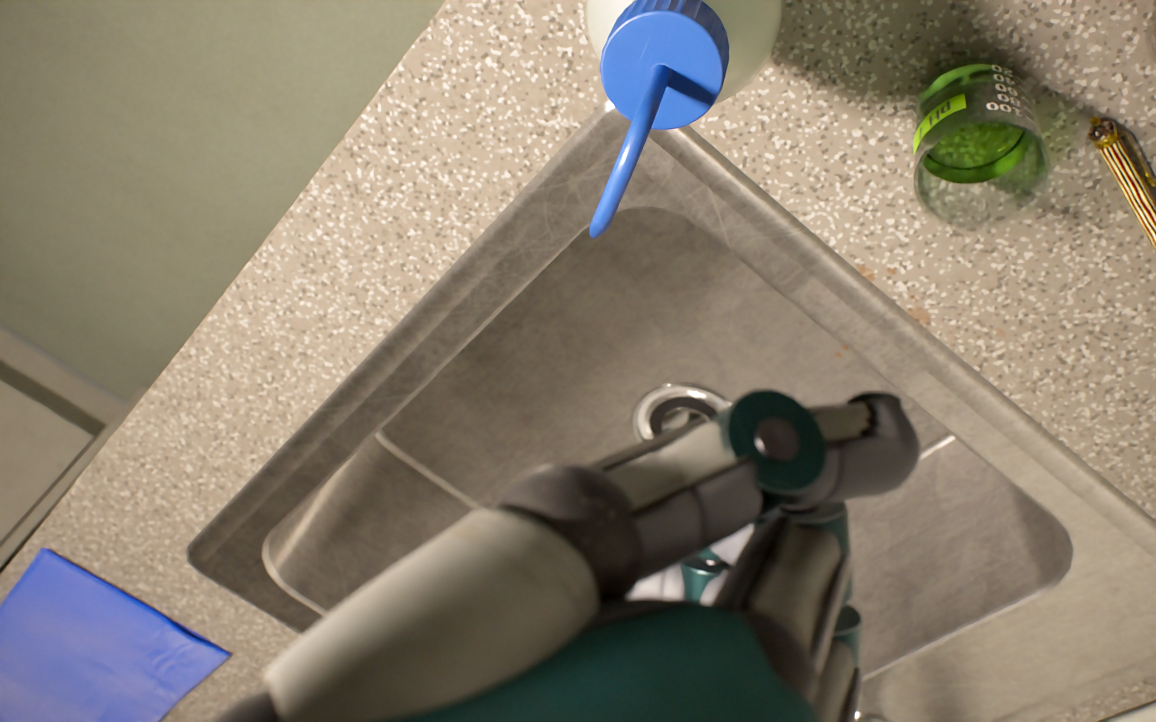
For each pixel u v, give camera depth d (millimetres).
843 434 171
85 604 909
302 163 1701
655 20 365
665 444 166
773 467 161
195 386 741
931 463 859
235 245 1822
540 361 891
